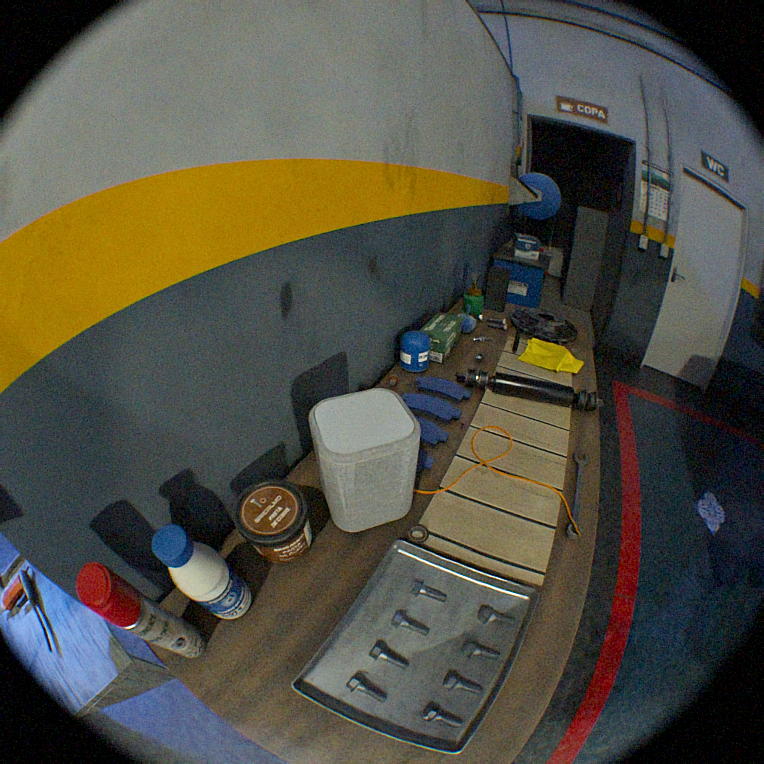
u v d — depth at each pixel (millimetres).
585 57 1160
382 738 186
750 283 1233
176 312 294
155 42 104
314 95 328
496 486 514
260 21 180
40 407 168
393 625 316
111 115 131
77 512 210
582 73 1313
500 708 206
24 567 198
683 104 794
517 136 1604
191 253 287
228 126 253
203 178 261
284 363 479
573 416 655
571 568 366
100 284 206
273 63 245
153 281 258
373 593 366
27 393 153
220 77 204
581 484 491
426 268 874
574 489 490
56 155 102
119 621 156
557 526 433
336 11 247
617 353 2541
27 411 154
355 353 663
